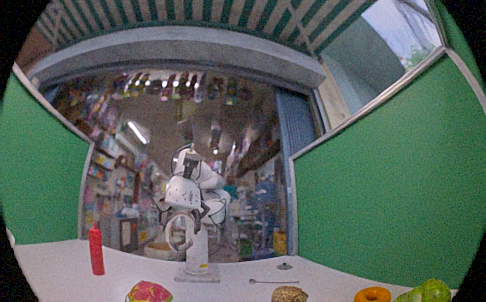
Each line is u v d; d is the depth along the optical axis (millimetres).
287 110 1299
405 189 234
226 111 2776
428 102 154
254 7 897
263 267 565
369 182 367
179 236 1550
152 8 742
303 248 651
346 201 455
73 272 141
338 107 1261
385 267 221
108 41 614
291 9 805
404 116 240
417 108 193
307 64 1084
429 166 166
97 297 124
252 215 2759
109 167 2673
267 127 2829
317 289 312
